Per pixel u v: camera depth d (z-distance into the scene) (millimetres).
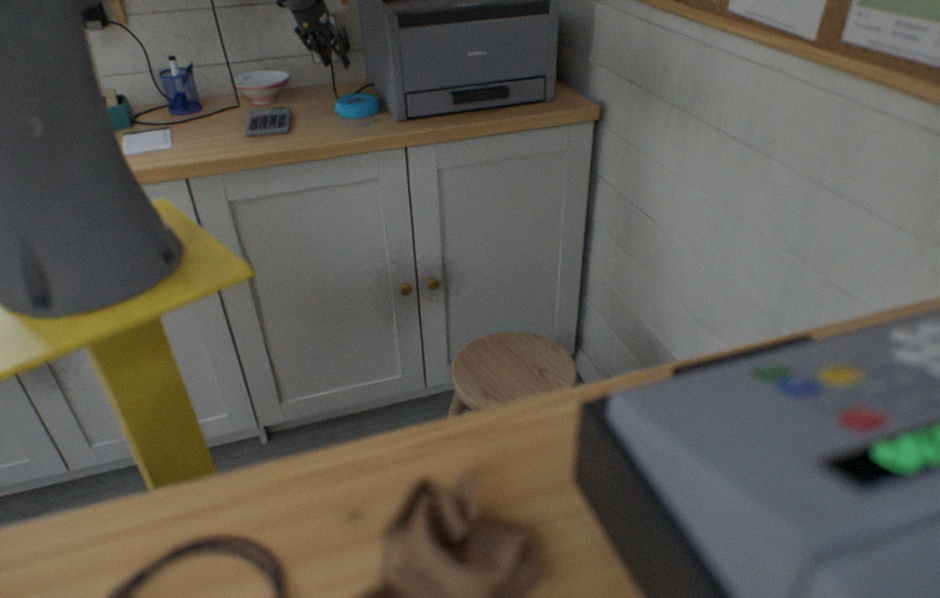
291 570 572
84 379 1648
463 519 563
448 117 1610
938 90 825
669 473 473
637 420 505
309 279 1691
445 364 1983
